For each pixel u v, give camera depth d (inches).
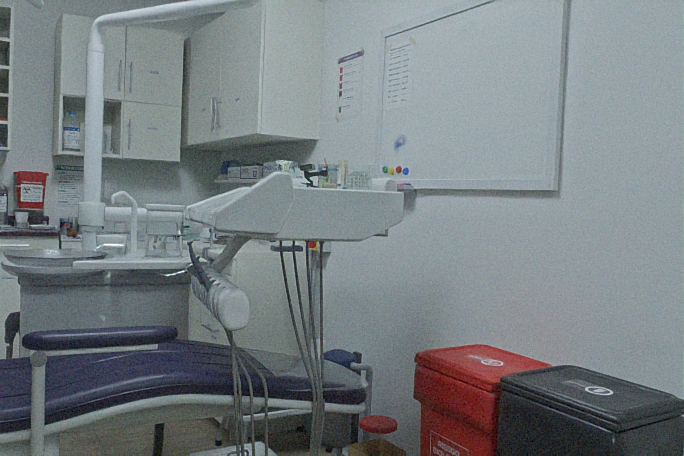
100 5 145.50
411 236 93.46
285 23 113.02
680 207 58.40
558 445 54.79
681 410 54.62
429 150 89.39
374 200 65.92
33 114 139.56
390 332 97.67
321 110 117.49
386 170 97.97
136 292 83.69
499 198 78.25
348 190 64.84
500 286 77.89
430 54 89.48
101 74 86.78
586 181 67.33
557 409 55.37
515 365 68.28
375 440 96.18
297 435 115.96
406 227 94.54
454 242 85.29
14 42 136.74
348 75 109.36
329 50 115.24
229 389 66.06
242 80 117.81
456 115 84.59
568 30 69.58
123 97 138.18
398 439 95.48
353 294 107.02
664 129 59.84
